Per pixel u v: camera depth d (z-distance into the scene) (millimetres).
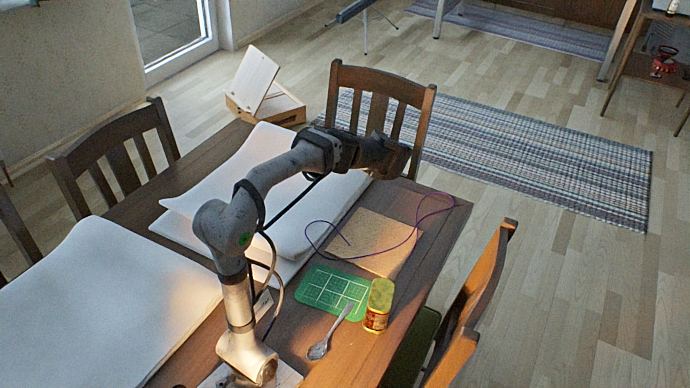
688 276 2441
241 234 738
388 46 4224
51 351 1097
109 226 1346
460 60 4101
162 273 1240
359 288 1292
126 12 2976
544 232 2617
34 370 1062
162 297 1210
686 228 2705
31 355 1088
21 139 2666
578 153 3178
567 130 3377
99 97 3012
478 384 1948
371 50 4146
